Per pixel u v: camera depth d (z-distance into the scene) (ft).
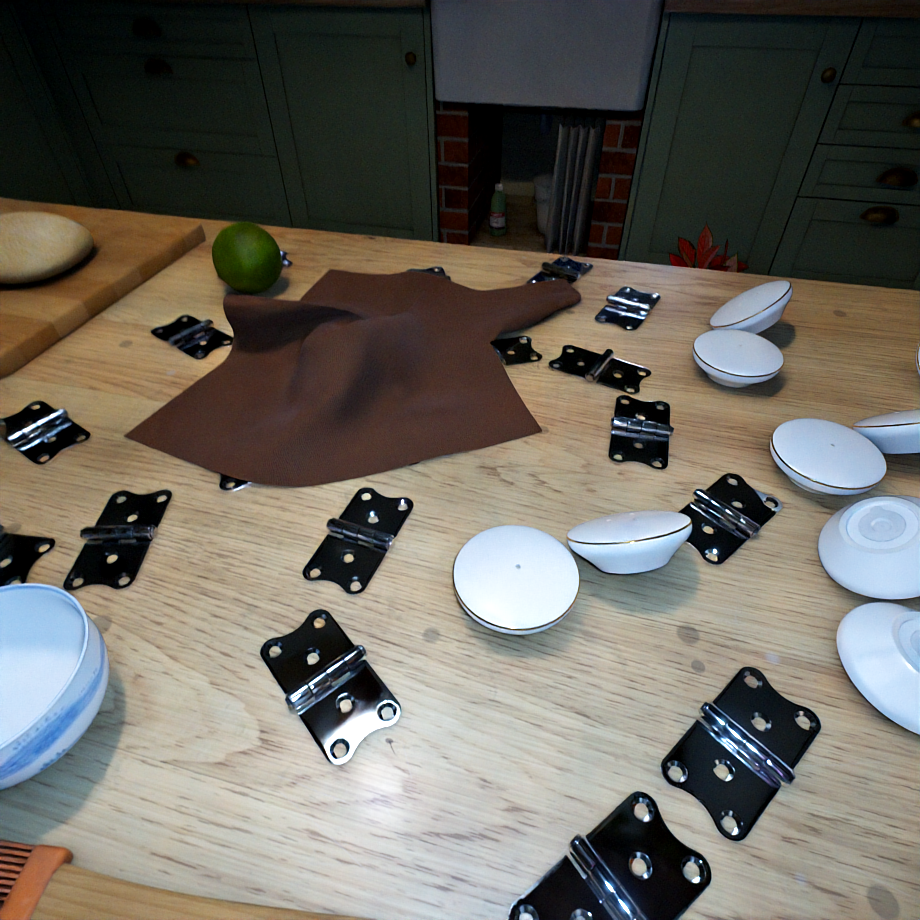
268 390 1.719
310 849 0.891
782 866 0.869
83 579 1.248
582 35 5.245
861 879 0.857
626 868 0.863
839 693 1.056
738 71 5.238
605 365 1.768
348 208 7.040
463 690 1.068
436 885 0.857
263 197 7.225
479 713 1.037
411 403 1.645
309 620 1.167
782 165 5.608
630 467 1.481
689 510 1.365
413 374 1.682
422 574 1.252
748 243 6.173
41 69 6.821
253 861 0.881
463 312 2.030
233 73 6.313
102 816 0.926
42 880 0.836
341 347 1.486
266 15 5.862
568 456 1.512
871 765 0.969
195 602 1.208
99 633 1.000
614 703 1.048
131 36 6.348
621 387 1.711
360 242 2.473
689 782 0.946
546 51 5.394
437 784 0.955
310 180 6.926
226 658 1.118
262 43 6.043
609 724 1.021
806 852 0.882
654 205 6.132
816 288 2.143
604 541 1.110
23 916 0.806
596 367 1.738
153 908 0.815
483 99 5.792
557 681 1.078
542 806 0.930
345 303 2.085
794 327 1.951
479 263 2.319
